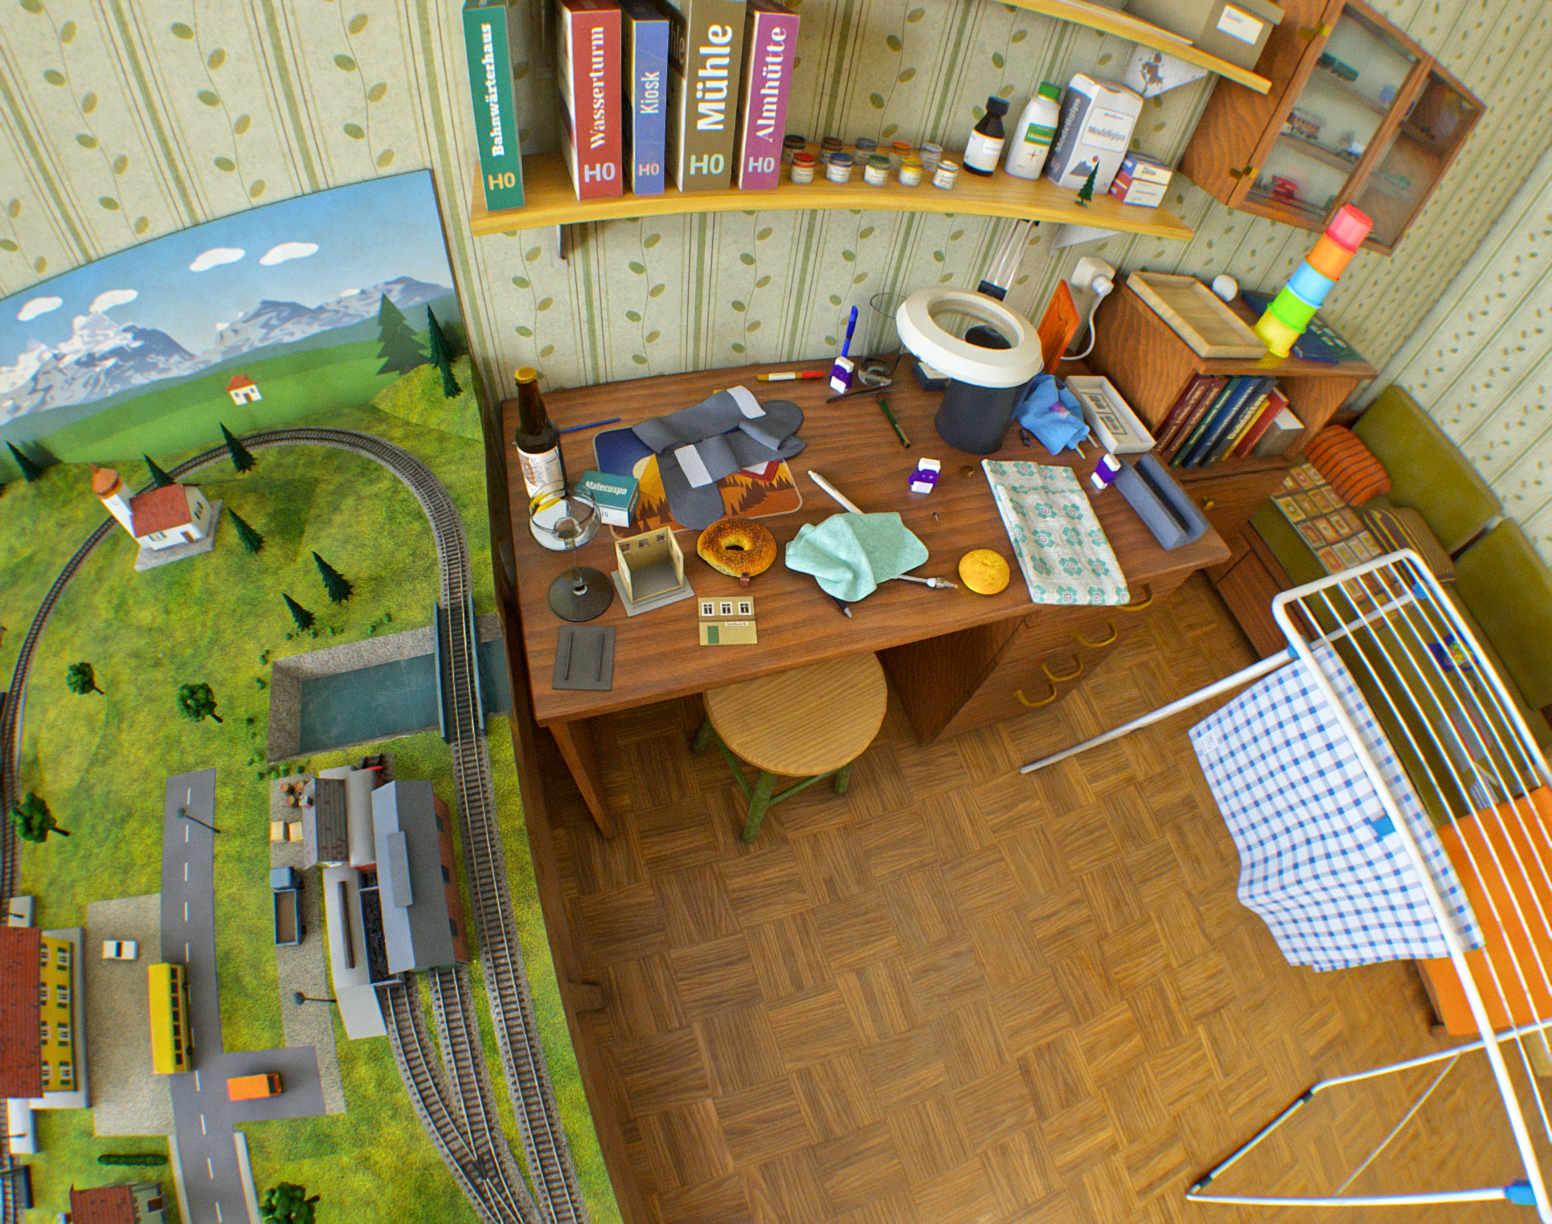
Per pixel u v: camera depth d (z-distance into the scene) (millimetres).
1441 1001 837
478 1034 521
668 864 1386
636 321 1002
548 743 1497
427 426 918
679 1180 1036
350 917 542
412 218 726
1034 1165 1097
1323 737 744
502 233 799
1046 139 808
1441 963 843
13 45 308
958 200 762
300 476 841
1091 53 765
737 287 1006
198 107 487
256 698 658
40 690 599
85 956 459
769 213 906
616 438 1009
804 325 1113
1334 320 1505
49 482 724
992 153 801
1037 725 1679
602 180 633
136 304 628
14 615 643
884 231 987
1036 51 754
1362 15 584
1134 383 1222
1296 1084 1189
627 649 817
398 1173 436
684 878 1374
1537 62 744
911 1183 1069
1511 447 1427
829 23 674
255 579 739
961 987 1305
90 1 327
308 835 542
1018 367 744
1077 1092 1188
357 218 693
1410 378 1732
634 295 960
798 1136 1109
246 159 567
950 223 1003
